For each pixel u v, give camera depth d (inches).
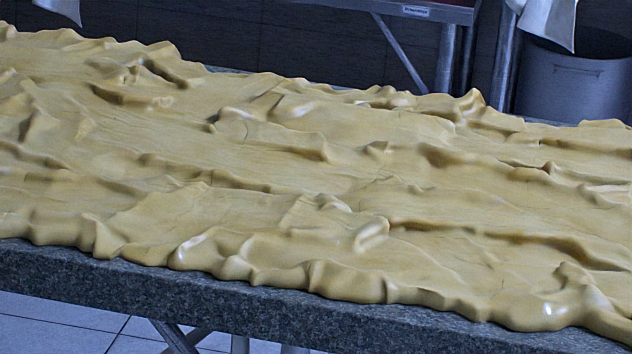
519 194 96.88
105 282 85.81
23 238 87.72
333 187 95.56
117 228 88.02
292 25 176.89
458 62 174.93
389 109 107.25
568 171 99.84
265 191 94.48
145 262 85.98
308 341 84.41
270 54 178.44
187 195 91.76
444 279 85.86
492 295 84.81
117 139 98.52
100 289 86.01
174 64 110.97
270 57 178.55
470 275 86.88
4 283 87.13
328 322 83.81
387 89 108.54
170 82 107.87
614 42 160.43
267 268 85.79
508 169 98.34
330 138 102.22
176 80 108.15
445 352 82.96
